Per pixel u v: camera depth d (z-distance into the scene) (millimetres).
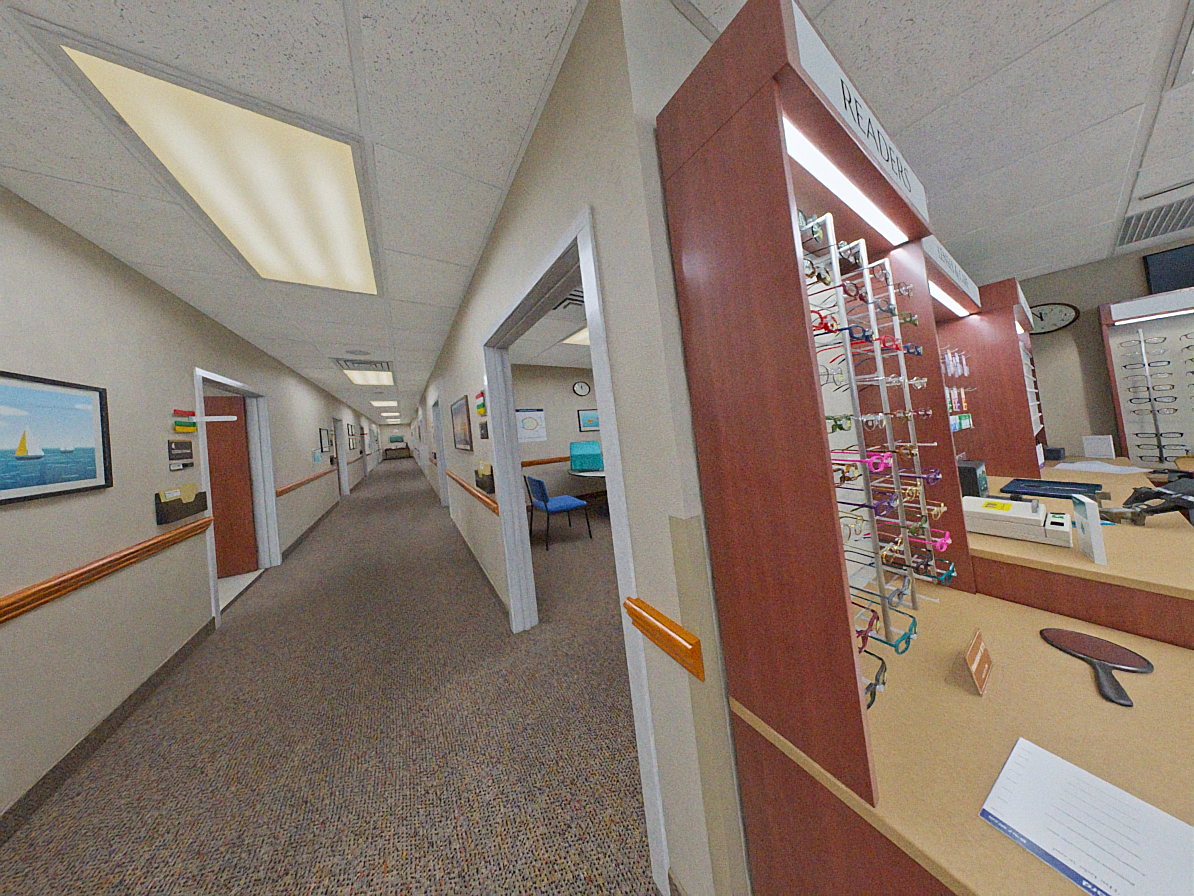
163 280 1592
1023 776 400
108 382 1298
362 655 1504
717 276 499
